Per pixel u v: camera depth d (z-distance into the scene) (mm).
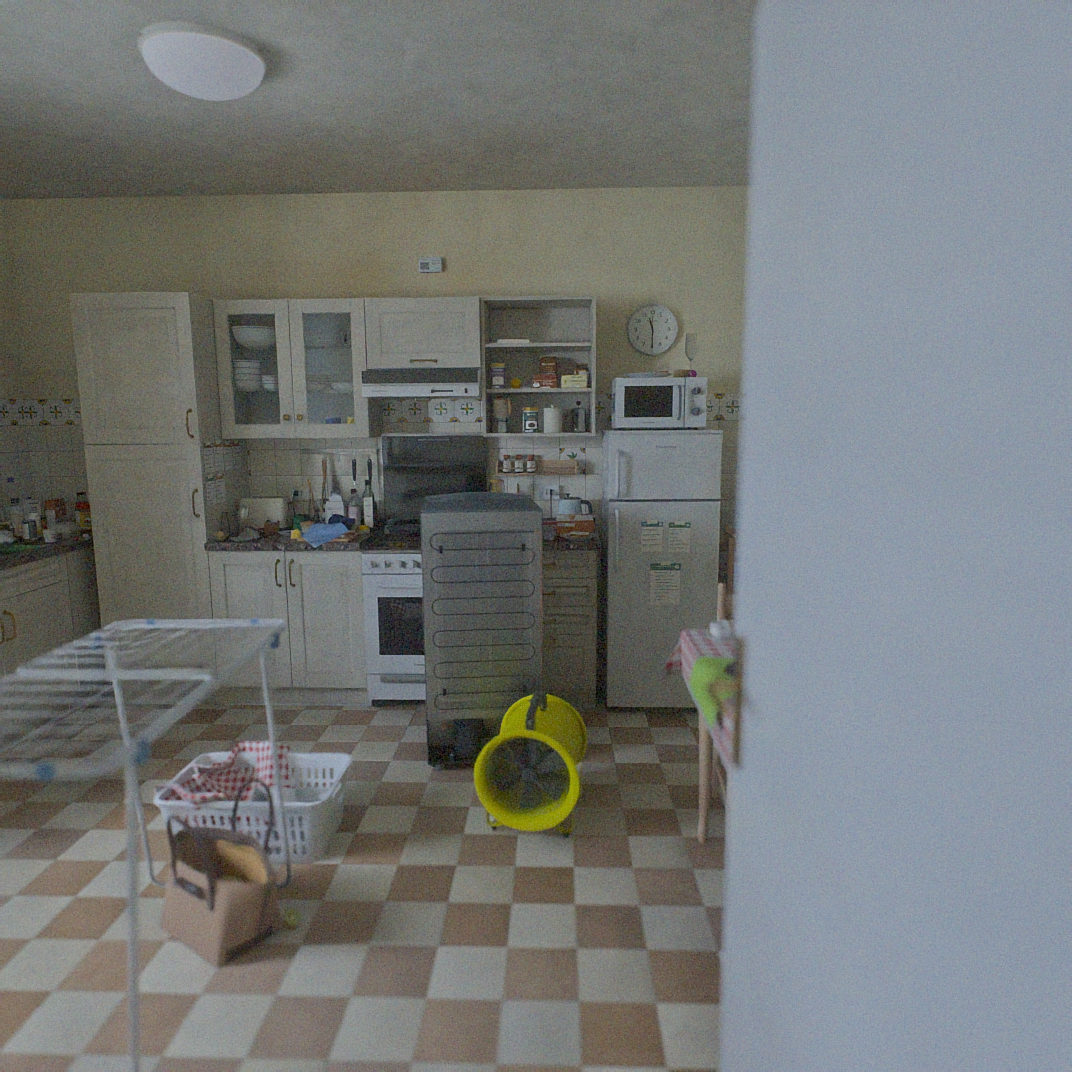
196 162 3638
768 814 1123
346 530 3875
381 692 3927
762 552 1153
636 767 3281
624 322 4183
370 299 3889
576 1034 1848
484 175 3859
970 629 574
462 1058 1780
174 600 3913
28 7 2287
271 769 2820
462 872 2520
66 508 4454
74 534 4085
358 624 3896
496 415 4115
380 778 3196
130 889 1445
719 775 2884
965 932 581
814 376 919
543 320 4177
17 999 1974
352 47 2544
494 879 2480
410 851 2647
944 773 613
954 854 597
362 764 3330
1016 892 517
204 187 4019
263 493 4399
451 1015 1910
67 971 2075
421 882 2467
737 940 1318
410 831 2780
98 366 3744
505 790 2829
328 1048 1812
